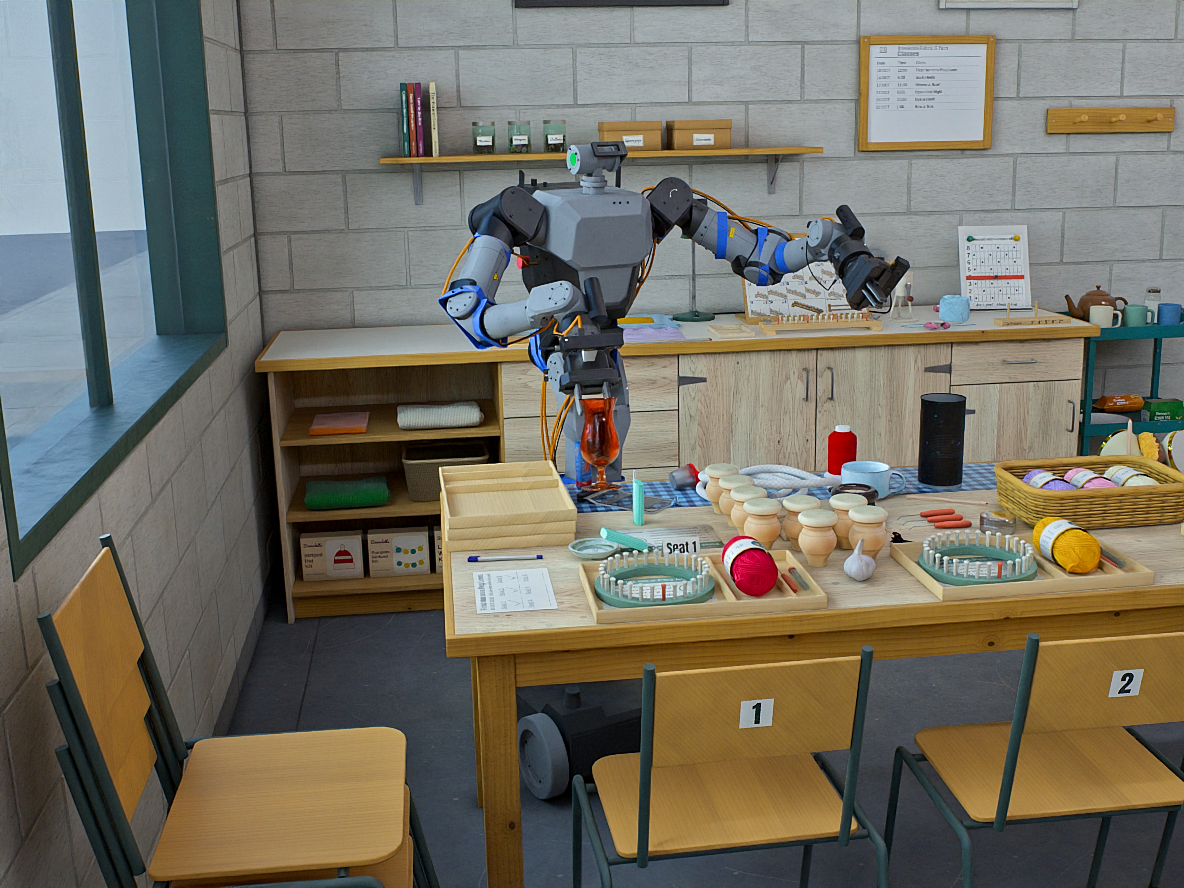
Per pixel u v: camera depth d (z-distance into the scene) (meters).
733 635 2.202
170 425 2.955
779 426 4.292
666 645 2.254
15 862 1.767
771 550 2.541
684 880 2.765
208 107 3.674
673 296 4.750
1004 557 2.438
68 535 2.106
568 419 3.170
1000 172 4.794
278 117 4.437
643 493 2.704
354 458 4.691
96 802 1.684
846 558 2.484
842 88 4.650
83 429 2.578
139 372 3.183
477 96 4.501
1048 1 4.656
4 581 1.788
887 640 2.304
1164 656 2.004
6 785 1.747
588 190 3.046
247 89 4.401
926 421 2.913
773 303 4.525
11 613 1.809
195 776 1.951
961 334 4.265
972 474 3.038
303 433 4.227
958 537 2.473
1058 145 4.797
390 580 4.330
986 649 2.333
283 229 4.524
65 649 1.658
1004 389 4.361
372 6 4.389
